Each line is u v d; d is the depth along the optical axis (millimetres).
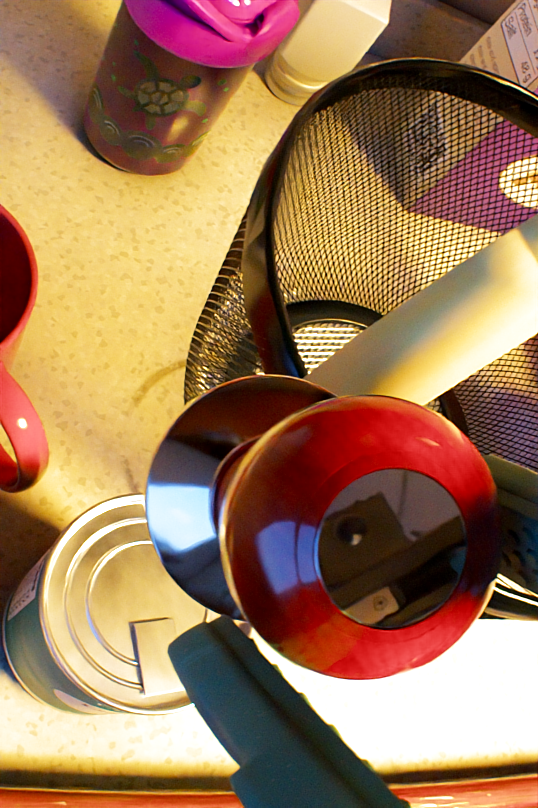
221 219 468
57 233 419
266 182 288
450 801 370
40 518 367
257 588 112
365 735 400
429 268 487
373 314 490
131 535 276
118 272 427
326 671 115
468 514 114
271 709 103
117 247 432
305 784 90
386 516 110
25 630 285
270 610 111
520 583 133
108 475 388
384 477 110
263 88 519
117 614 265
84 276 418
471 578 114
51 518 369
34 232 413
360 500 110
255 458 116
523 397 487
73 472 381
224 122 494
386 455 111
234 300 304
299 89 509
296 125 297
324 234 498
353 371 228
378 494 110
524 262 202
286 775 92
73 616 258
